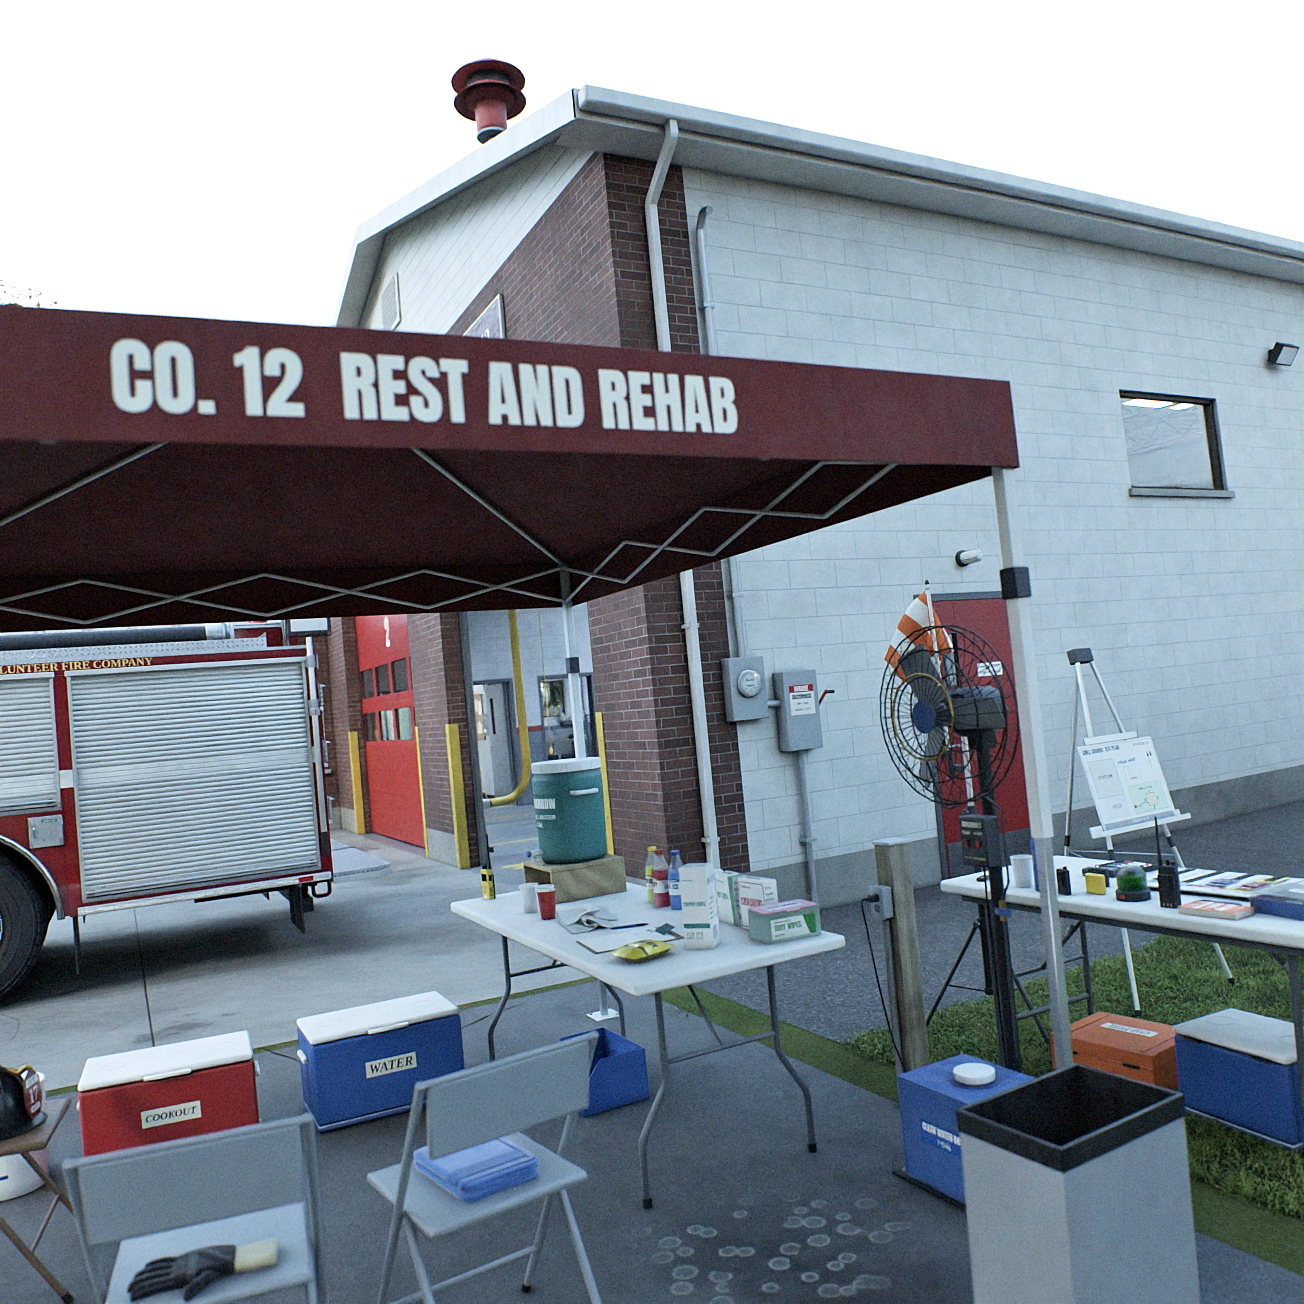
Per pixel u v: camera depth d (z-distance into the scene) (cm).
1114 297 923.5
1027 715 268.4
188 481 383.3
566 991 574.1
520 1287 277.7
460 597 503.8
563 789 445.7
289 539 442.8
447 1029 423.2
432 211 1037.1
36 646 661.8
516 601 523.5
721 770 697.4
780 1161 340.3
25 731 649.2
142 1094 371.7
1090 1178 207.8
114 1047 535.6
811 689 720.1
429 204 1022.8
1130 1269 211.5
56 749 653.6
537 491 422.9
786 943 331.2
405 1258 298.2
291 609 469.7
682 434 225.9
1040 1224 209.5
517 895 465.0
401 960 684.1
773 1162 340.1
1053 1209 206.4
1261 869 707.1
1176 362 955.8
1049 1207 207.3
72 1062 514.5
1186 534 939.9
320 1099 398.6
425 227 1060.8
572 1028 505.9
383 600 493.3
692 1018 504.5
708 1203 316.1
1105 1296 207.3
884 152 749.3
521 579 518.7
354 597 487.2
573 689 528.1
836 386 246.2
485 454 388.8
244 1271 208.9
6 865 639.1
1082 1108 246.6
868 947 607.3
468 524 471.1
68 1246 319.6
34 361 170.3
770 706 711.3
